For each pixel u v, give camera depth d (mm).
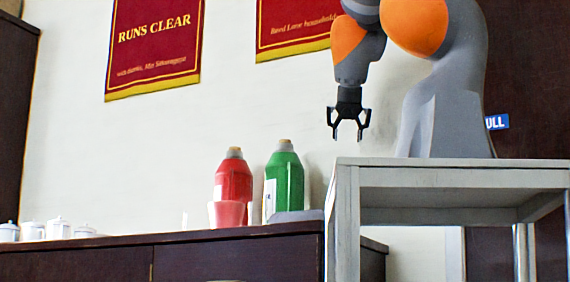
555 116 2142
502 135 2211
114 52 3105
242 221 2386
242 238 2017
